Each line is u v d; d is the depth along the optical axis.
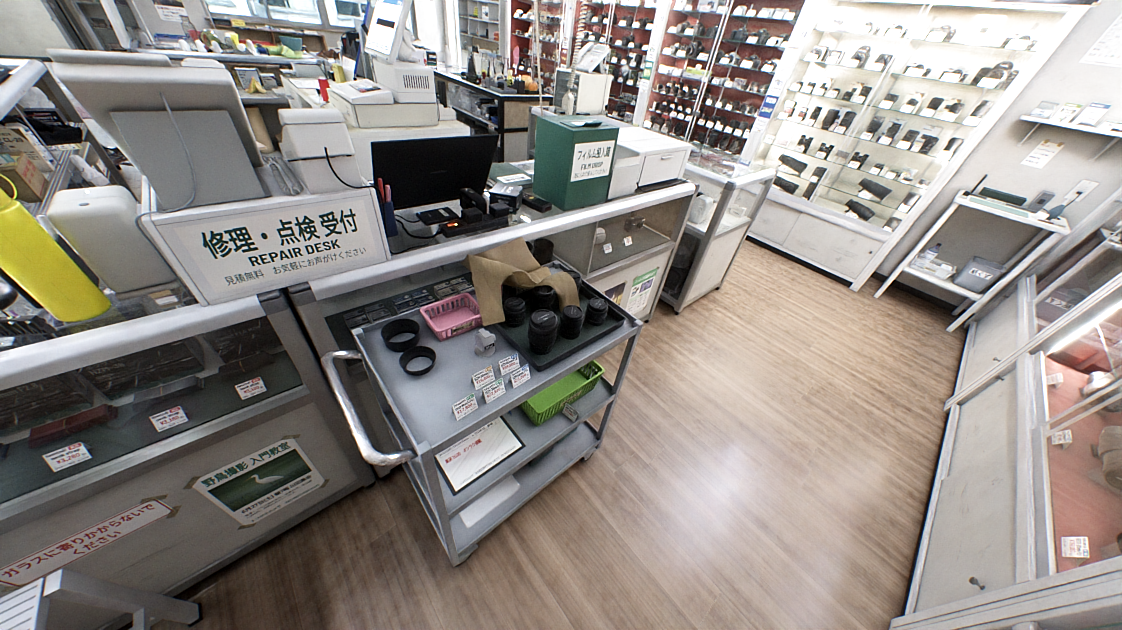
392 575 1.113
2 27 5.156
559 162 1.168
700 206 2.061
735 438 1.671
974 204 2.318
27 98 1.973
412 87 1.752
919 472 1.650
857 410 1.907
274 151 3.552
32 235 0.537
